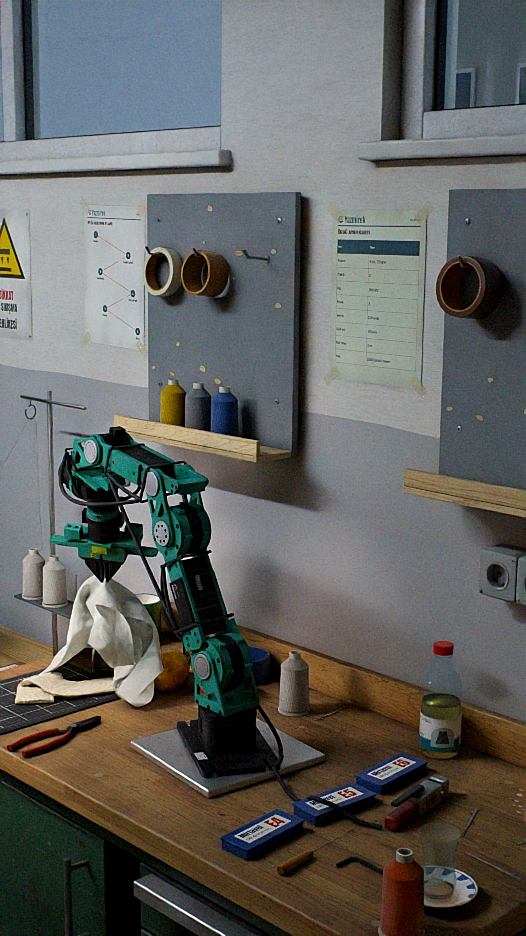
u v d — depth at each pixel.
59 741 2.088
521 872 1.694
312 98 2.197
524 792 1.935
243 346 2.361
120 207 2.619
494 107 1.984
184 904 1.786
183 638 2.048
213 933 1.724
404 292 2.103
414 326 2.097
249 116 2.314
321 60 2.171
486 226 1.933
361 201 2.147
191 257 2.371
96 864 1.976
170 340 2.513
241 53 2.308
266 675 2.385
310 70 2.192
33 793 2.085
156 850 1.796
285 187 2.271
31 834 2.108
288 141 2.251
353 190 2.156
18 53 2.916
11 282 2.948
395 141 2.041
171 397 2.434
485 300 1.898
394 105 2.111
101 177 2.654
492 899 1.625
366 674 2.251
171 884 1.838
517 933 1.644
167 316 2.510
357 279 2.174
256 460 2.245
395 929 1.517
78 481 2.260
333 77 2.156
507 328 1.929
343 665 2.290
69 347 2.816
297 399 2.295
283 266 2.259
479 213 1.939
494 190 1.914
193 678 2.408
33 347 2.919
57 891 2.071
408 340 2.110
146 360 2.624
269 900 1.629
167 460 2.133
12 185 2.897
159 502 2.054
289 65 2.226
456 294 1.973
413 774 1.978
